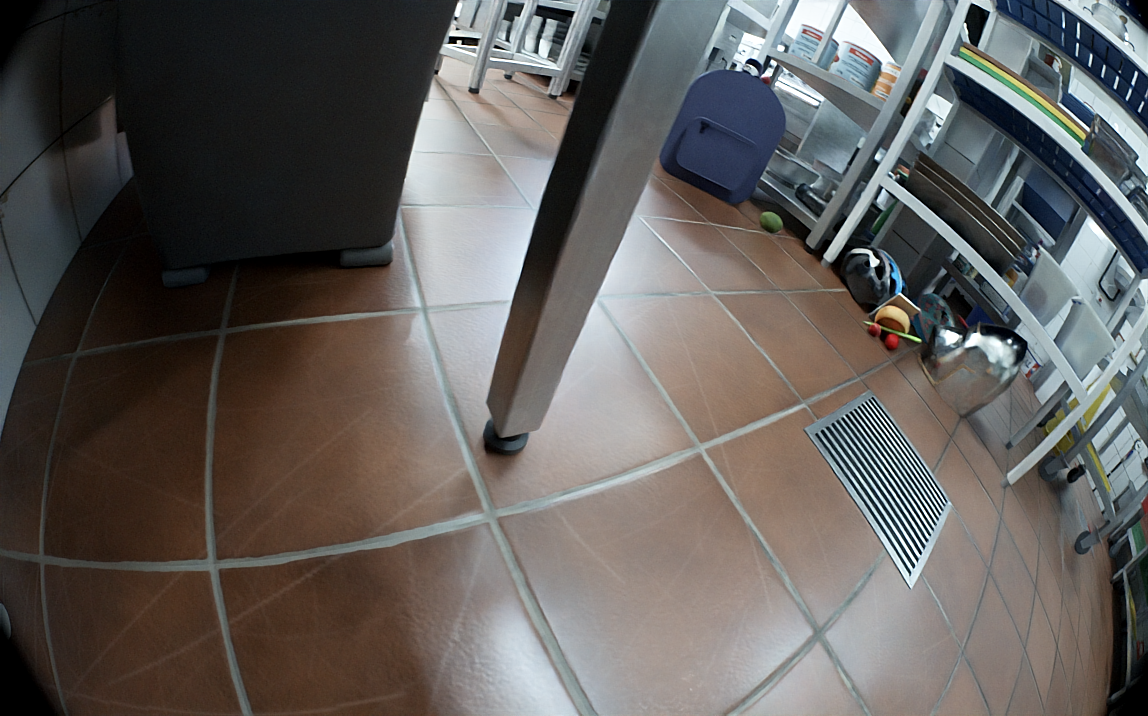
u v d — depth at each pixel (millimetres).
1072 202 642
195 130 234
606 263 244
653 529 361
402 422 356
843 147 1977
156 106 185
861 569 383
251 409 298
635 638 279
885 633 318
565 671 245
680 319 627
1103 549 733
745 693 255
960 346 784
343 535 264
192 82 197
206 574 185
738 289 777
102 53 172
